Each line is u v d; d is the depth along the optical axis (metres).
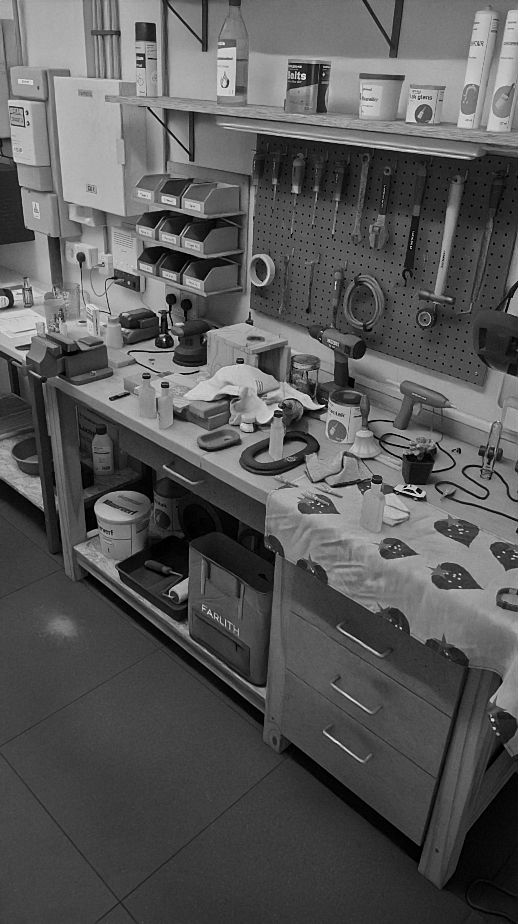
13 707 2.212
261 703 2.108
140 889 1.742
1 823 1.877
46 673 2.340
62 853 1.813
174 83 2.322
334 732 1.856
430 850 1.748
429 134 1.512
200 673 2.369
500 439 1.869
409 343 1.971
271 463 1.755
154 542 2.656
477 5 1.589
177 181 2.325
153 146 2.490
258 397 2.028
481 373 1.845
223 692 2.301
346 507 1.628
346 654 1.721
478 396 1.899
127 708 2.228
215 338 2.189
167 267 2.428
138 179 2.535
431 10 1.664
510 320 1.498
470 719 1.515
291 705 1.956
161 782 2.004
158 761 2.064
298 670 1.881
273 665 1.974
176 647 2.470
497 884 1.780
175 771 2.037
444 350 1.900
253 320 2.413
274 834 1.882
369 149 1.868
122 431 2.127
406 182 1.823
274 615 1.896
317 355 2.258
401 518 1.592
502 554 1.494
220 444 1.835
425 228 1.826
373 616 1.611
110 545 2.583
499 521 1.606
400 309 1.957
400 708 1.646
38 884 1.742
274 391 2.098
